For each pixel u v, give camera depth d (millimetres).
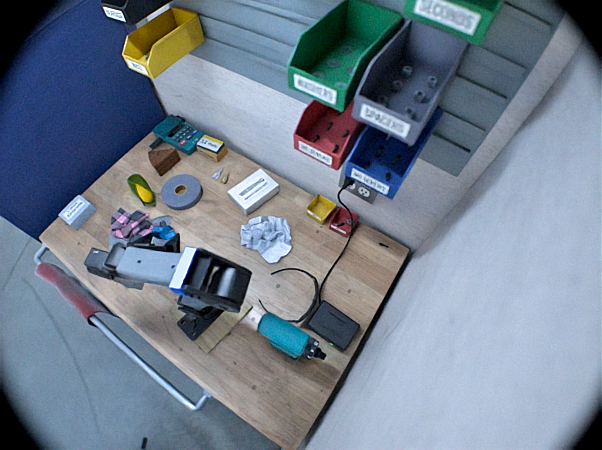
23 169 843
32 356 1577
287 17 597
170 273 517
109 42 882
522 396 155
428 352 350
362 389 565
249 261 953
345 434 476
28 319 1676
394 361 471
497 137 549
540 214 261
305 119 577
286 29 623
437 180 724
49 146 889
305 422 755
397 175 578
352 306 898
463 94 521
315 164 959
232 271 543
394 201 879
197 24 719
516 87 455
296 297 905
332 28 496
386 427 329
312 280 931
